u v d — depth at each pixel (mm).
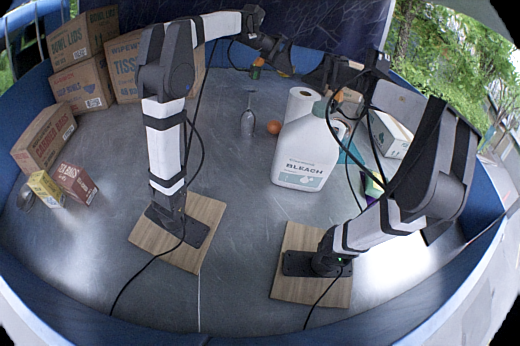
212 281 406
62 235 383
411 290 332
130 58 711
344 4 850
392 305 272
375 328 168
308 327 336
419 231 517
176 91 250
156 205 423
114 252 406
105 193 526
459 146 112
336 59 356
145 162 636
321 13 945
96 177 563
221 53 1226
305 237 490
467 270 140
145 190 558
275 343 235
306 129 465
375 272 428
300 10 942
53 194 400
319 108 425
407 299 253
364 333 166
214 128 793
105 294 318
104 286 332
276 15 980
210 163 659
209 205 533
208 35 273
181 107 297
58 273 295
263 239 495
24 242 287
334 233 343
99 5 632
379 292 383
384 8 790
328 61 360
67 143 671
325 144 472
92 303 285
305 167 528
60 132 610
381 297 372
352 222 297
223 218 527
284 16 983
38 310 62
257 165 671
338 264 362
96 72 689
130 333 191
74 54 567
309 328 334
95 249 394
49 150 535
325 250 354
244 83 1135
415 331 91
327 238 355
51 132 537
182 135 748
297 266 425
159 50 237
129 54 692
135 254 417
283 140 500
